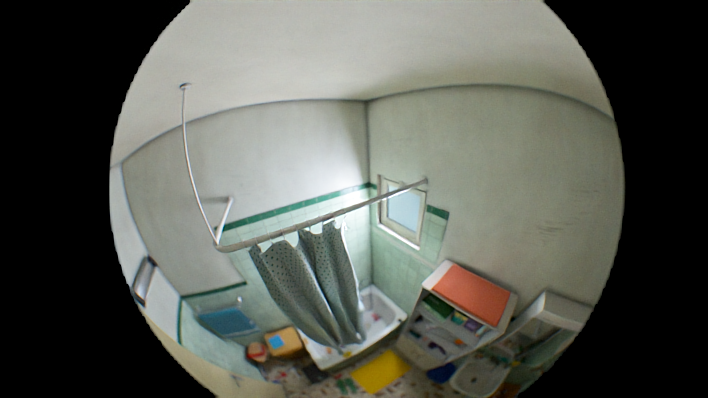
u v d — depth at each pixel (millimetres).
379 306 1779
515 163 482
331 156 1135
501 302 468
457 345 643
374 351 1313
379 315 1768
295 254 499
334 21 189
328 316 663
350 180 1295
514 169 492
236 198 785
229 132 661
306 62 372
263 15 109
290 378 740
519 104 384
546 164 352
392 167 1140
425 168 911
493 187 598
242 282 874
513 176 502
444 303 790
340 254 679
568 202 267
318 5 130
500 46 172
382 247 1508
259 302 991
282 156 919
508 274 547
